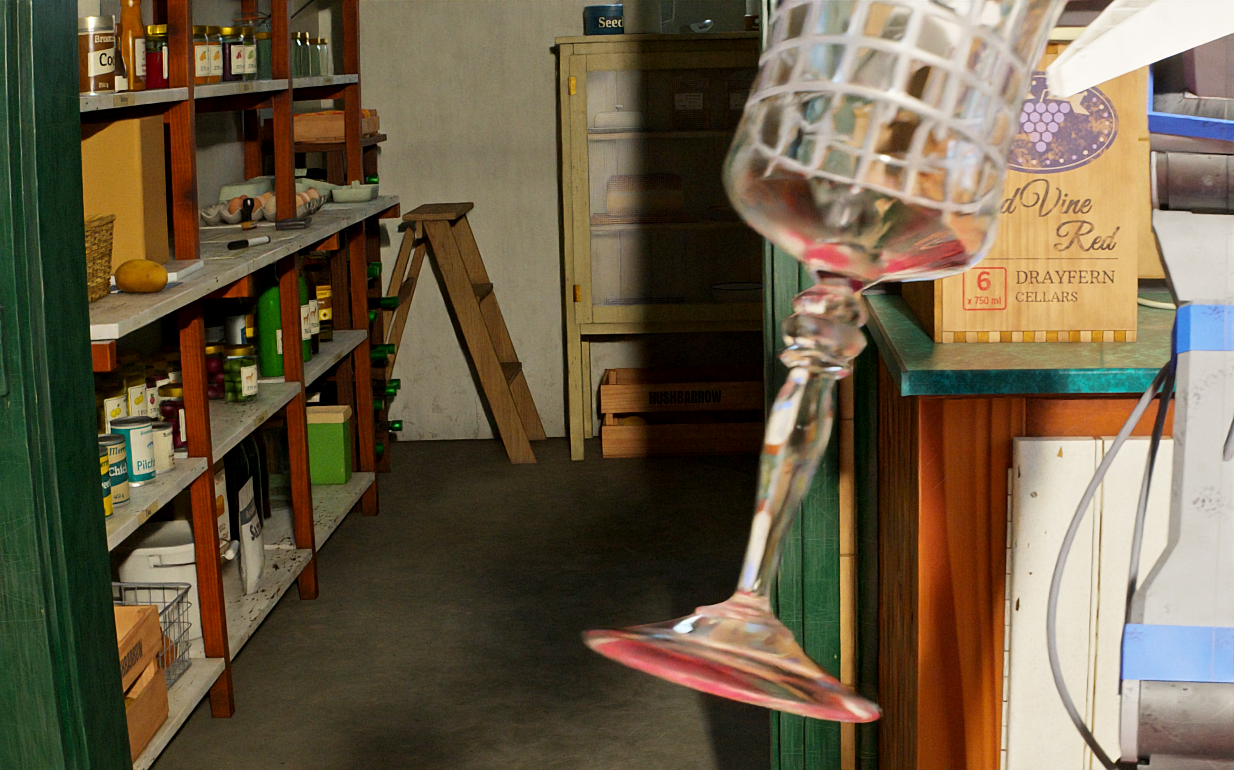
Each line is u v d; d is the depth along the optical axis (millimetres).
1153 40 518
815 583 2314
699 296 5564
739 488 5295
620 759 3286
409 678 3720
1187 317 970
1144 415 1756
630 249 5888
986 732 1825
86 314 2413
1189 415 951
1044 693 1795
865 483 2277
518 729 3435
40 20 2189
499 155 5833
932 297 1866
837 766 2370
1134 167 1823
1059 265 1844
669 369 5944
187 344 3321
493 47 5753
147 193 3065
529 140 5824
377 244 5403
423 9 5719
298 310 4123
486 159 5834
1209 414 949
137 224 3034
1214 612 910
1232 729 885
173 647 3367
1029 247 1840
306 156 5595
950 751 1828
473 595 4290
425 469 5602
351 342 4719
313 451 4846
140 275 2853
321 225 3992
